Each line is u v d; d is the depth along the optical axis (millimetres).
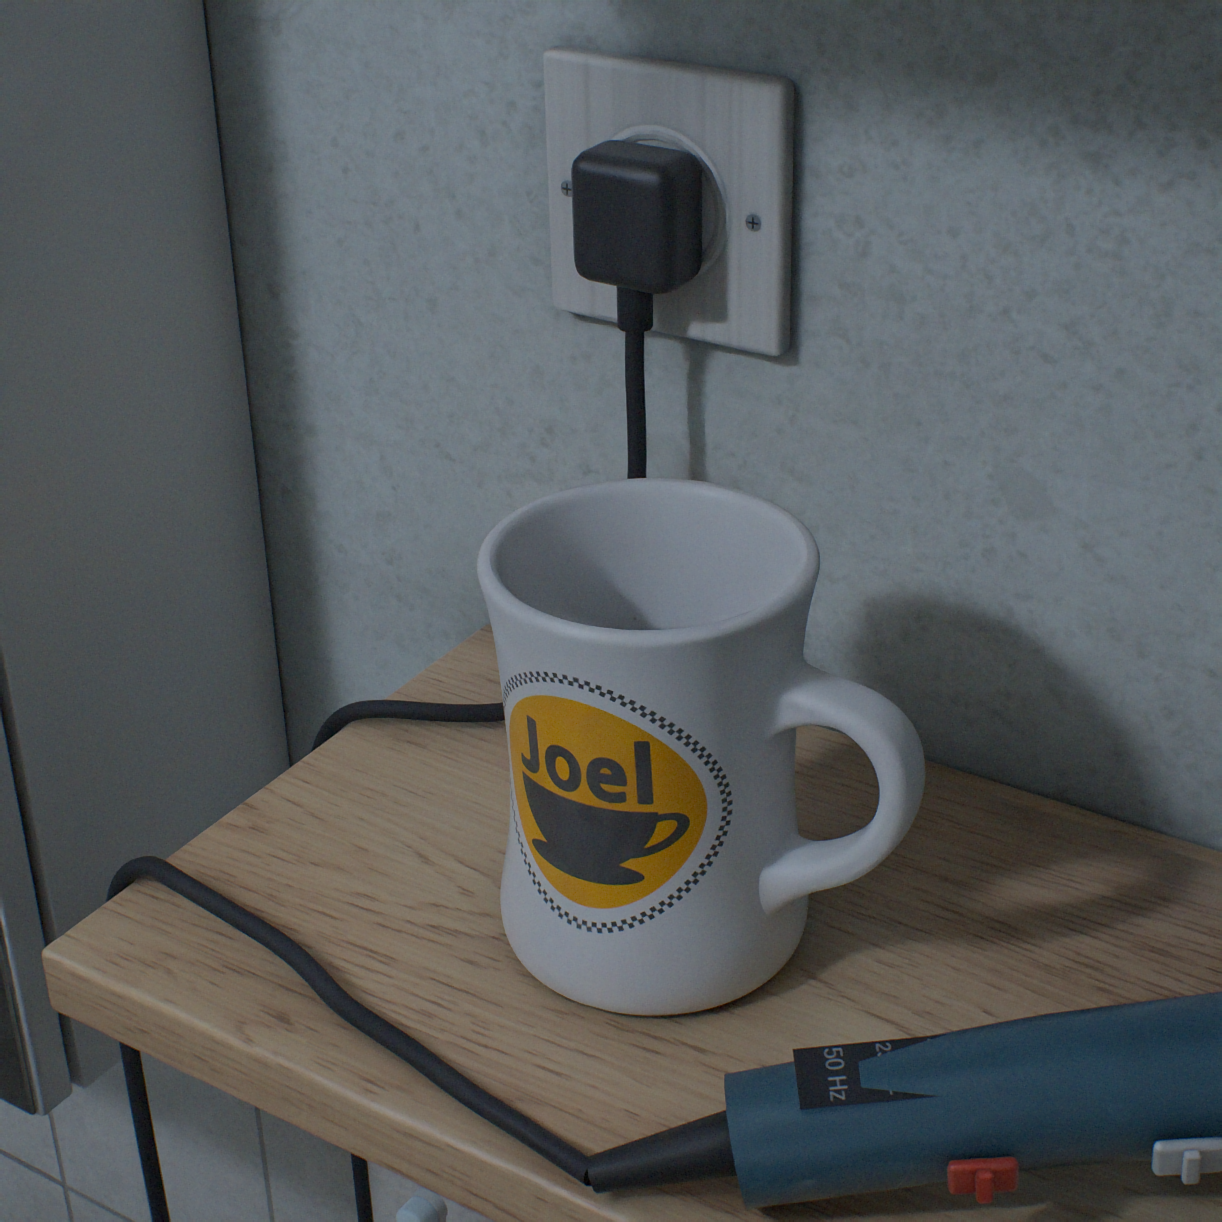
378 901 613
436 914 607
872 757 524
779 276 621
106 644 745
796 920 575
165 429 744
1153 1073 473
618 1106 535
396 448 750
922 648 658
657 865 542
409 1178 542
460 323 708
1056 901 606
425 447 741
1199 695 611
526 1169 517
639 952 552
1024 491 615
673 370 667
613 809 535
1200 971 577
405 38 671
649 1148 499
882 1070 486
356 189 709
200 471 765
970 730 661
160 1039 581
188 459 758
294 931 601
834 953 587
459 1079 537
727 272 629
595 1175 501
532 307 688
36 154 663
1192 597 599
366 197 708
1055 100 560
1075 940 590
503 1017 567
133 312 716
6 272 664
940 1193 506
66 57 664
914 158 590
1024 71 561
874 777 664
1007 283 590
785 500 664
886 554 651
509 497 729
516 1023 564
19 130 655
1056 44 553
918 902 607
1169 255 560
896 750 521
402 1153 539
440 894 615
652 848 539
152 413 736
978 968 580
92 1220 1095
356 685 815
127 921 607
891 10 575
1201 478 582
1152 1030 478
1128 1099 473
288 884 621
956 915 601
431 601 772
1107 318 577
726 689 519
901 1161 481
